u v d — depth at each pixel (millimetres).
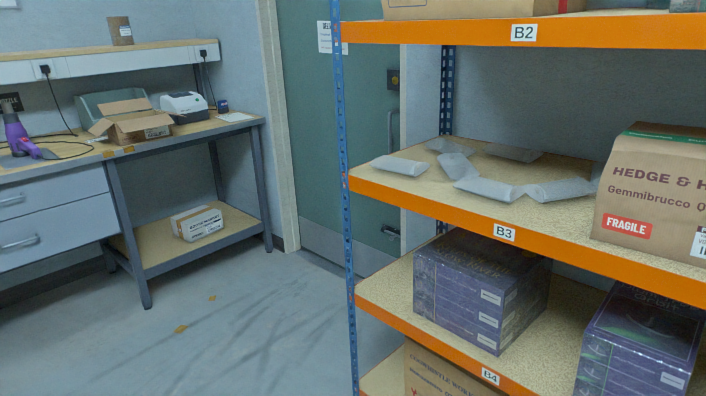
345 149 1323
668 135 898
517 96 1497
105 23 2516
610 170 864
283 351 2075
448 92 1681
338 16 1181
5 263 1903
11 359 2114
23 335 2272
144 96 2500
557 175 1271
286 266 2767
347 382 1886
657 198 824
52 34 2359
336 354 2042
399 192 1222
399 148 2073
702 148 813
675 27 695
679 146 831
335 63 1243
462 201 1132
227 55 2697
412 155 1501
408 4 1075
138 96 2564
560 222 1002
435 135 1784
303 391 1852
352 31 1165
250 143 2662
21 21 2258
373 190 1294
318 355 2041
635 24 729
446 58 1621
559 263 1573
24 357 2122
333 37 1218
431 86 1727
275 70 2488
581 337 1276
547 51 1386
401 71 1803
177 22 2788
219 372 1972
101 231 2144
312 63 2322
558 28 812
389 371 1760
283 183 2738
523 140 1529
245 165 2952
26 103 2353
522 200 1122
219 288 2577
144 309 2422
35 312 2447
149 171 2890
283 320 2284
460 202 1127
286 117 2613
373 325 2217
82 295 2576
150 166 2887
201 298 2494
